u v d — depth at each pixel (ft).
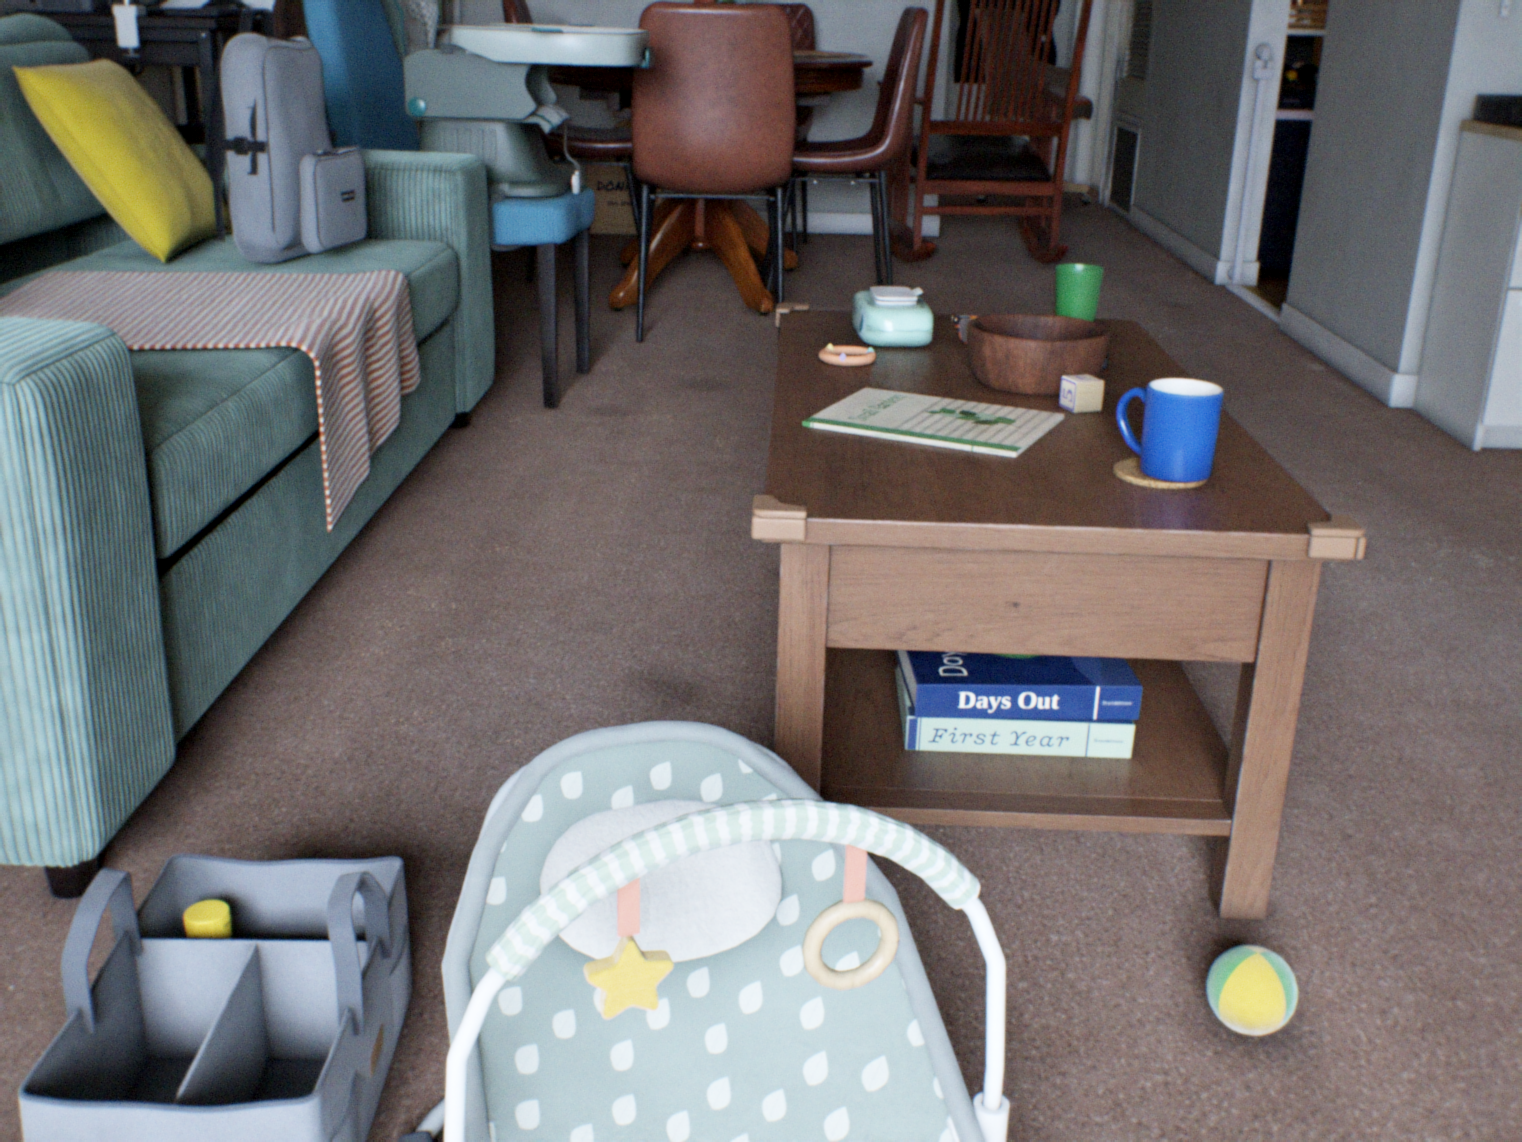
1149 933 5.463
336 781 6.376
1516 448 11.719
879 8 20.701
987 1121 3.615
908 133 16.061
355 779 6.396
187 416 6.132
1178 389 5.549
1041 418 6.233
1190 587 5.166
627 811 3.995
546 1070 3.644
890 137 15.800
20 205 8.927
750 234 17.758
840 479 5.444
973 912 3.408
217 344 7.104
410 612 8.127
